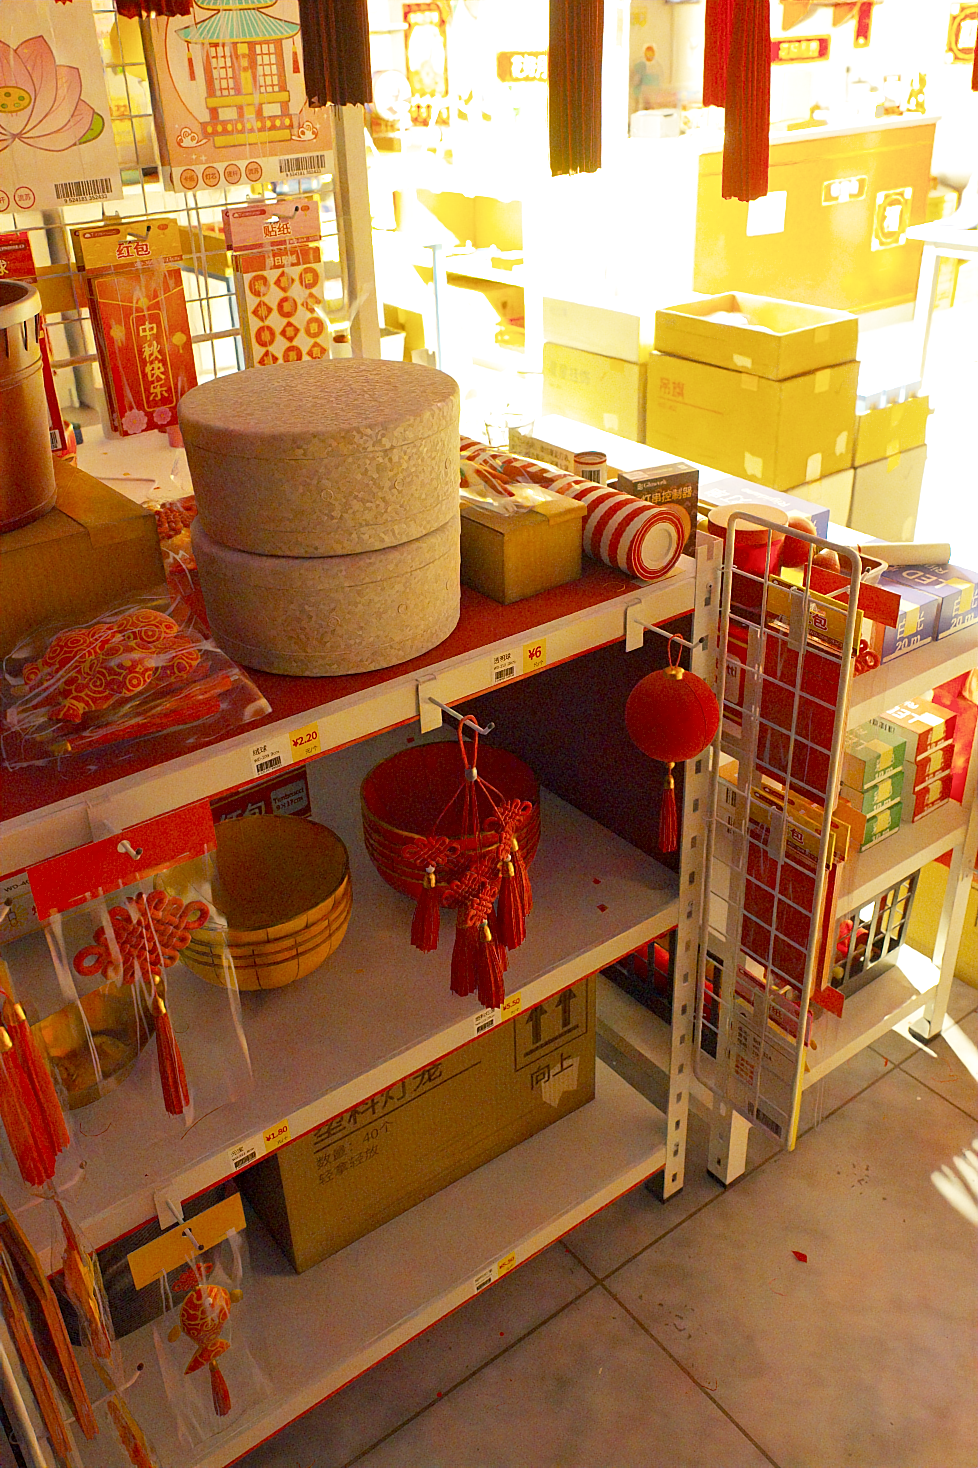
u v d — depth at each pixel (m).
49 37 1.244
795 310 2.990
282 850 1.388
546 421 2.056
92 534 1.034
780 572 1.416
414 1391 1.478
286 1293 1.463
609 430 3.262
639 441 3.195
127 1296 1.346
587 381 3.272
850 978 1.888
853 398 2.930
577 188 5.192
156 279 1.399
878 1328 1.523
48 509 1.068
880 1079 1.872
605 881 1.469
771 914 1.396
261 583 1.033
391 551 1.035
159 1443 1.314
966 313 6.267
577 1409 1.451
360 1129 1.441
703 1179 1.727
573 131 1.011
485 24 5.525
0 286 1.065
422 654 1.109
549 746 1.619
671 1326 1.537
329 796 1.654
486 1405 1.459
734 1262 1.611
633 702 1.180
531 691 1.611
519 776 1.448
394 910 1.437
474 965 1.140
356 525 1.012
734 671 1.389
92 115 1.296
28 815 0.908
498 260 5.478
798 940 1.371
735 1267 1.605
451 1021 1.276
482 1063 1.527
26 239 1.303
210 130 1.370
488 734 1.734
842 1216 1.665
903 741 1.650
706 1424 1.429
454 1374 1.494
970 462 4.176
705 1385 1.469
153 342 1.424
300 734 1.010
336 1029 1.272
